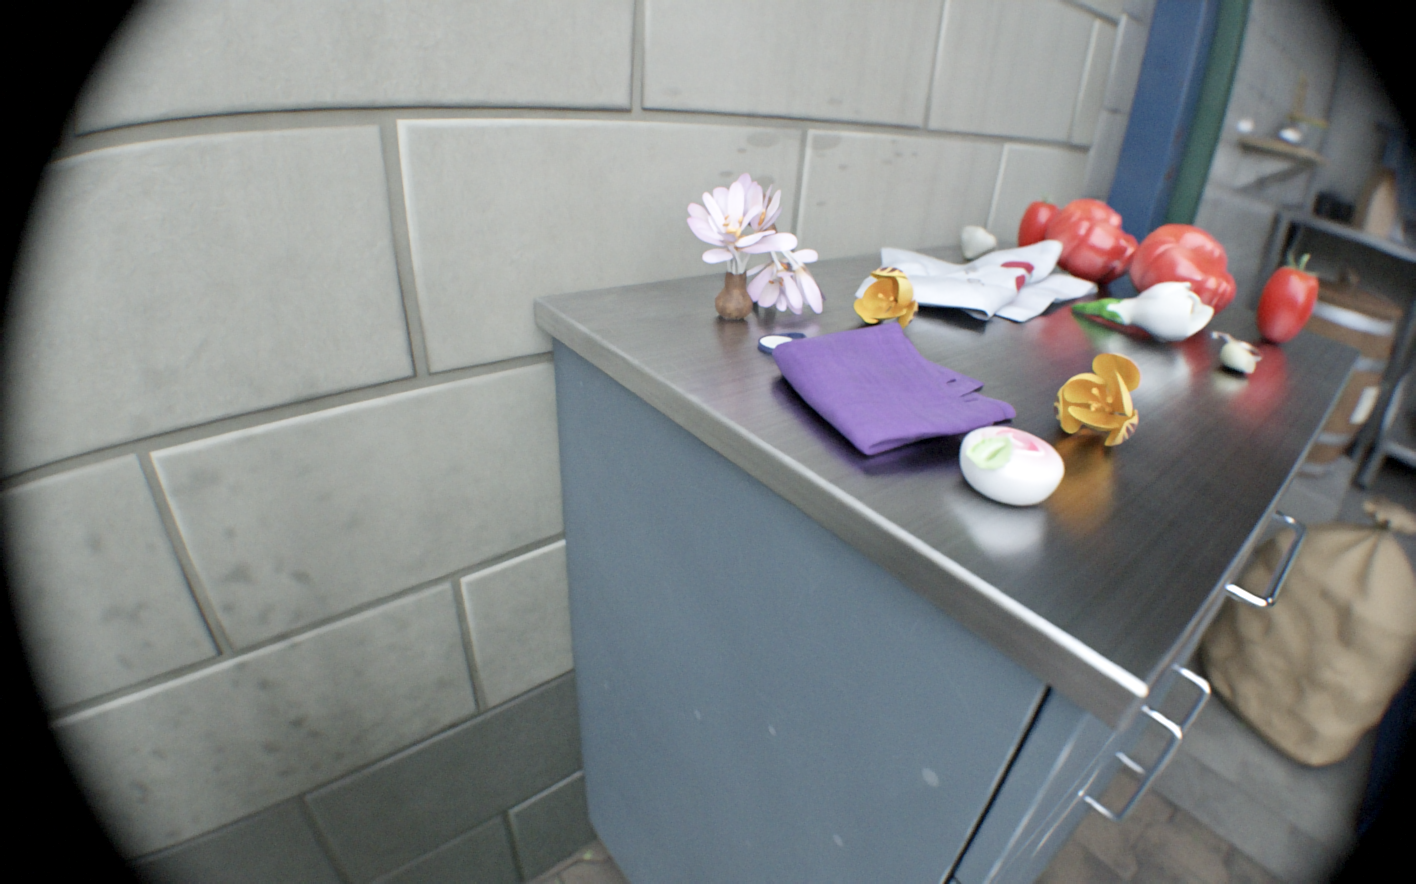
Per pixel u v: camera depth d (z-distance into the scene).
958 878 0.326
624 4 0.477
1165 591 0.254
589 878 0.911
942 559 0.265
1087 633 0.230
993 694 0.278
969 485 0.317
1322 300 1.544
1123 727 0.216
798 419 0.367
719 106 0.569
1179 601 0.249
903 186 0.775
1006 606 0.244
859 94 0.667
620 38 0.487
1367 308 1.463
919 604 0.299
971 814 0.305
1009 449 0.296
